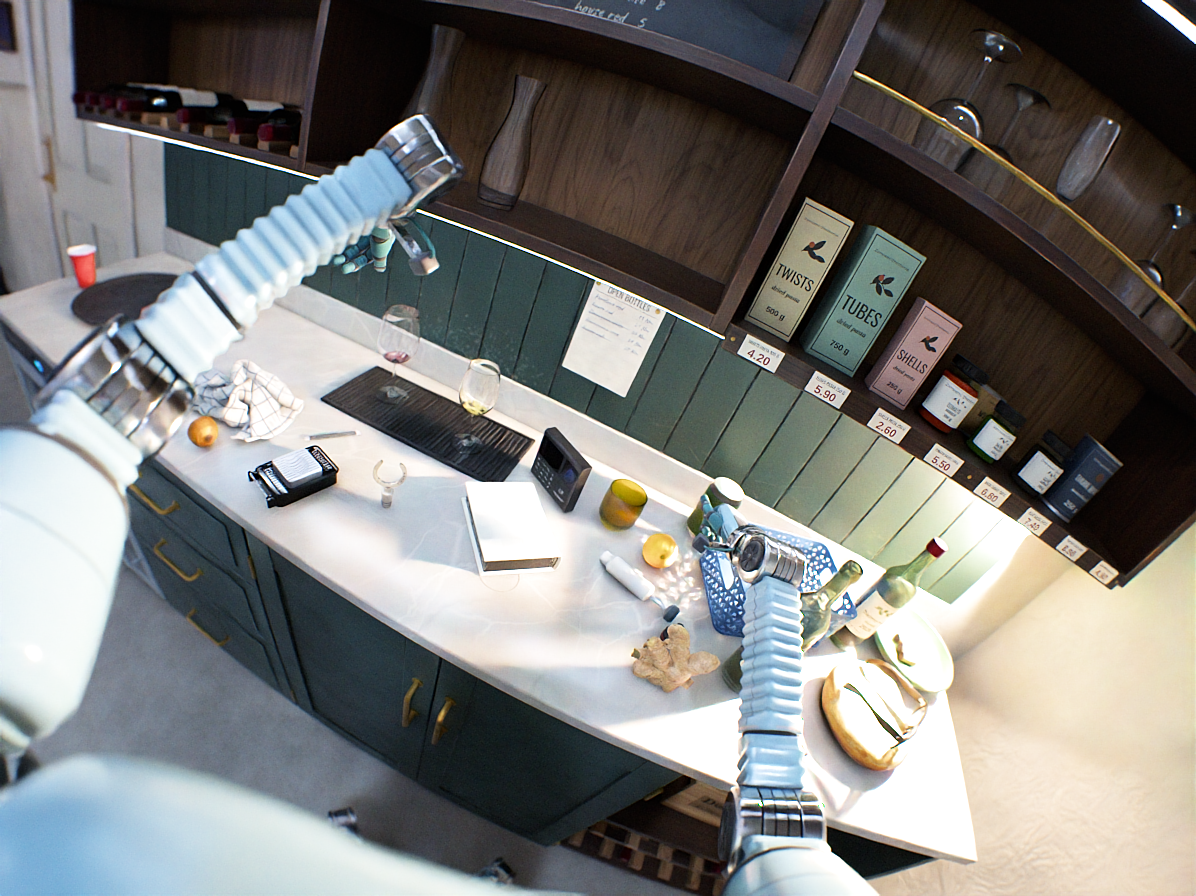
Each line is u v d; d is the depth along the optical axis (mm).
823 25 525
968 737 894
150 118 678
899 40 498
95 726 892
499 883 898
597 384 999
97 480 197
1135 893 373
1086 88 417
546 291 920
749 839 333
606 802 761
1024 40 422
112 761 104
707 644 782
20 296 785
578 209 817
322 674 909
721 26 567
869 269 541
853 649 885
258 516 660
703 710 677
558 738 668
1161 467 522
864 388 608
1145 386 572
